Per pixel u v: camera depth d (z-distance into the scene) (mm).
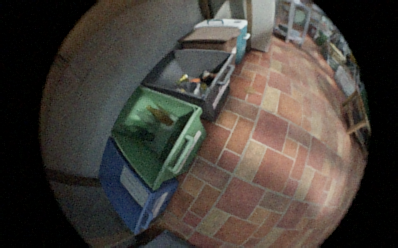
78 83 156
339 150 262
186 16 444
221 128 577
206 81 679
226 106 617
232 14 465
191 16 474
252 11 340
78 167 216
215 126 589
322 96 445
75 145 206
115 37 207
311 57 598
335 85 392
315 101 461
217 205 435
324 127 384
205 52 449
